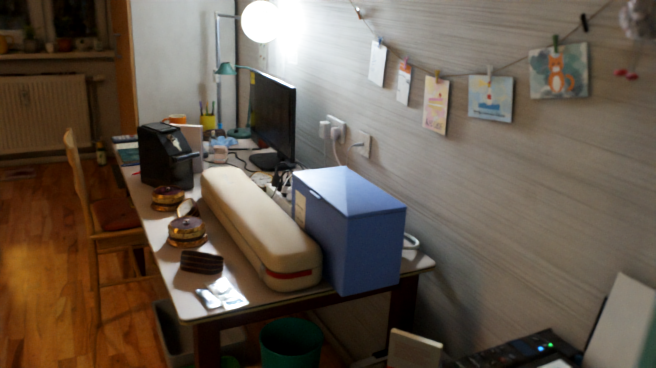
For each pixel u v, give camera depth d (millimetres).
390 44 1673
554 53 1109
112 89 4465
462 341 1522
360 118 1897
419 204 1635
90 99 4414
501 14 1245
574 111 1097
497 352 1071
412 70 1586
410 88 1606
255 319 1411
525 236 1260
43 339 2274
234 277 1406
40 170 4242
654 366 479
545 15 1133
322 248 1410
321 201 1382
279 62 2517
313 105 2236
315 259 1345
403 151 1679
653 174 959
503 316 1358
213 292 1317
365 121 1868
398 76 1655
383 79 1733
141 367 2145
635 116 978
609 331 1029
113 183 4046
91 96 4325
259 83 2282
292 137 2039
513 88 1240
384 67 1720
